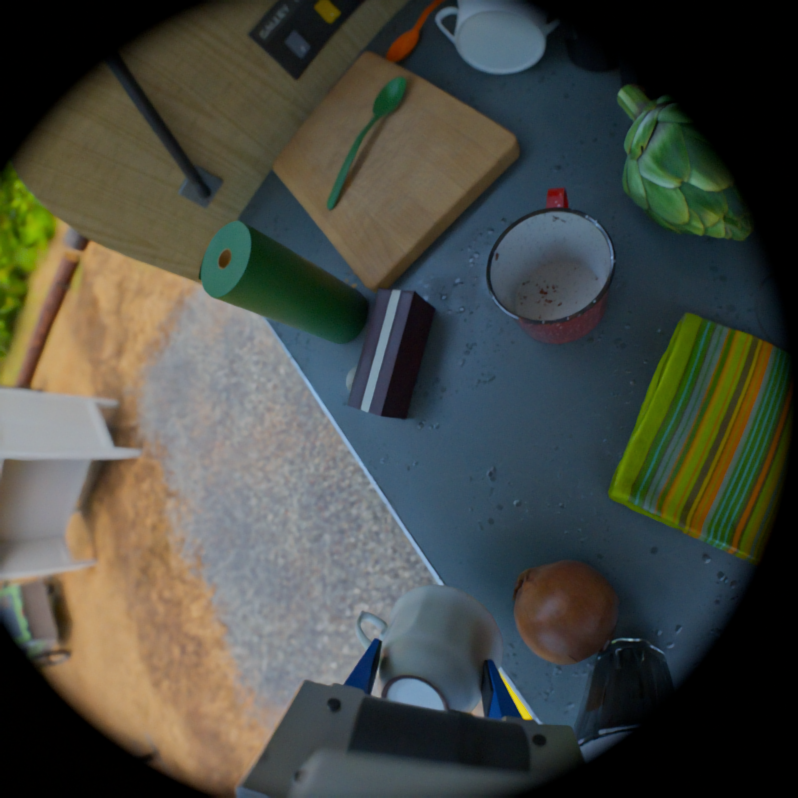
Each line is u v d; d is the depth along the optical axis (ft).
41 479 7.546
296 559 5.243
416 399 1.249
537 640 0.766
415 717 0.396
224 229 1.005
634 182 0.779
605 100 0.992
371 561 4.586
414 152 1.274
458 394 1.172
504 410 1.090
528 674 0.961
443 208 1.189
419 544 1.188
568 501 0.970
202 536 6.481
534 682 0.948
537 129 1.109
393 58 1.453
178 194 1.668
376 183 1.351
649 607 0.828
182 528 6.843
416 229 1.236
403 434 1.262
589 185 1.012
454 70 1.299
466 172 1.156
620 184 0.964
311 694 0.492
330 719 0.447
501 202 1.157
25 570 7.420
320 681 4.799
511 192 1.141
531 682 0.953
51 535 8.550
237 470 6.128
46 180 1.287
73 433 7.133
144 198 1.592
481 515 1.093
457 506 1.135
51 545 8.410
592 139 1.013
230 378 6.484
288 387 5.688
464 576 1.098
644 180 0.754
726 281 0.805
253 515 5.812
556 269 1.039
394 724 0.382
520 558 1.019
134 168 1.472
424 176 1.241
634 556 0.866
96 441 7.365
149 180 1.546
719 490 0.749
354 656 4.562
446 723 0.388
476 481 1.112
